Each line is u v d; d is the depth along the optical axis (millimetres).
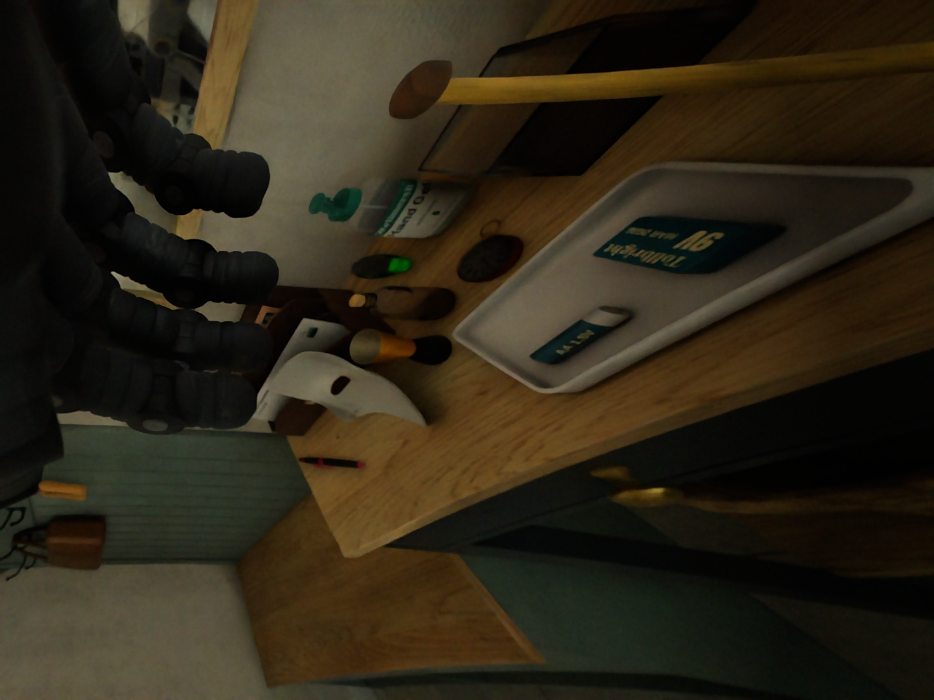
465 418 392
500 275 375
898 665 716
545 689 1030
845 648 740
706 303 267
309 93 404
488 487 374
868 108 257
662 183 300
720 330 275
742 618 756
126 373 68
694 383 280
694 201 288
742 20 296
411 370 451
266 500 1175
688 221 277
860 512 577
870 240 242
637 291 300
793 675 706
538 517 463
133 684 1401
